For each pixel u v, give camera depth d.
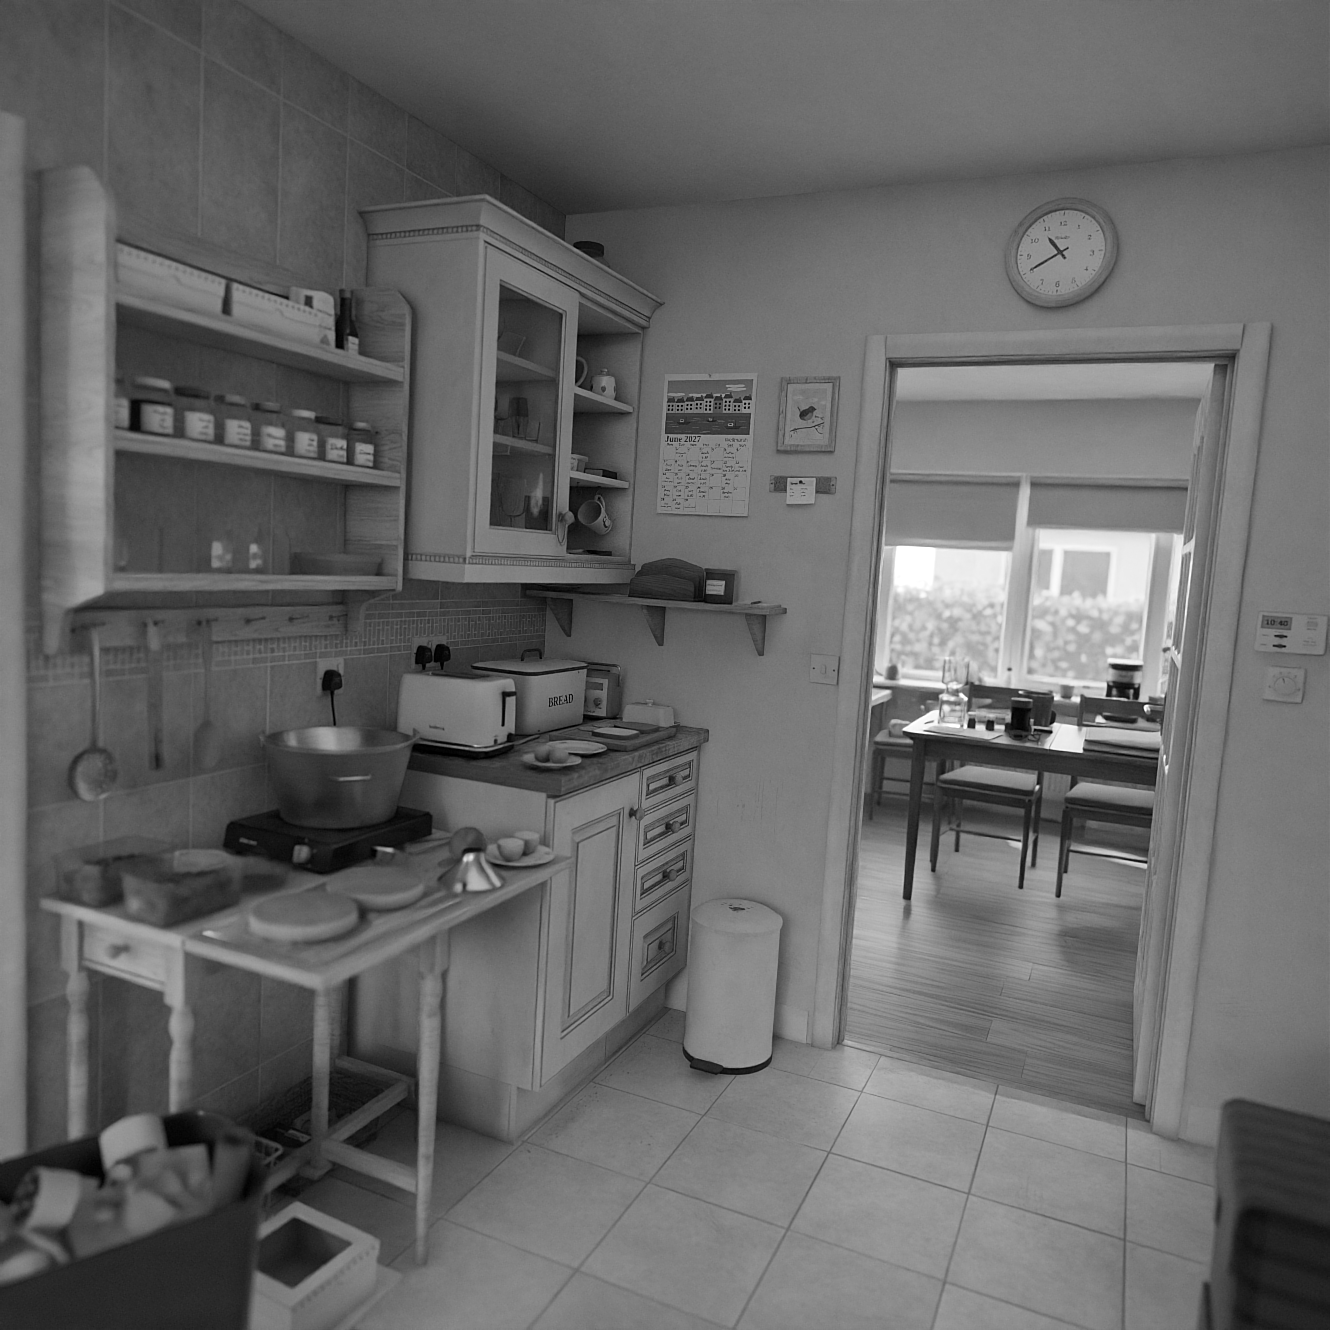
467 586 2.970
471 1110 2.522
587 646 3.327
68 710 1.882
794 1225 2.242
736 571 3.022
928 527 6.423
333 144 2.339
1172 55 2.058
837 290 2.920
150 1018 2.111
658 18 2.035
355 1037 2.661
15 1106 1.843
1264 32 1.953
